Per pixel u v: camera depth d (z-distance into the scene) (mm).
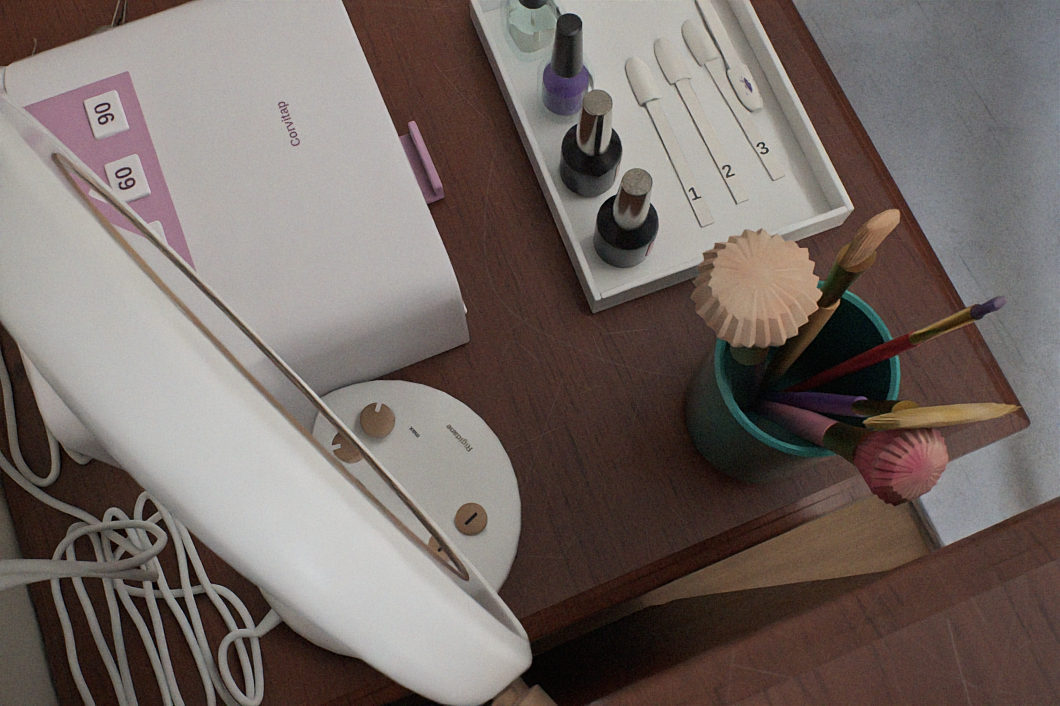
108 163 435
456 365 507
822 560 1222
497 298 517
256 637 459
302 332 422
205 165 438
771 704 235
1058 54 1161
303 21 459
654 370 506
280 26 458
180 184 435
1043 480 1020
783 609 463
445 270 428
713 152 535
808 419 404
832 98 550
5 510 498
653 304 516
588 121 466
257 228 429
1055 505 254
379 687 465
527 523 485
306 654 468
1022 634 239
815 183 531
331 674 465
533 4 513
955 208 1106
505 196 534
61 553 476
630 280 516
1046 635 239
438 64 557
